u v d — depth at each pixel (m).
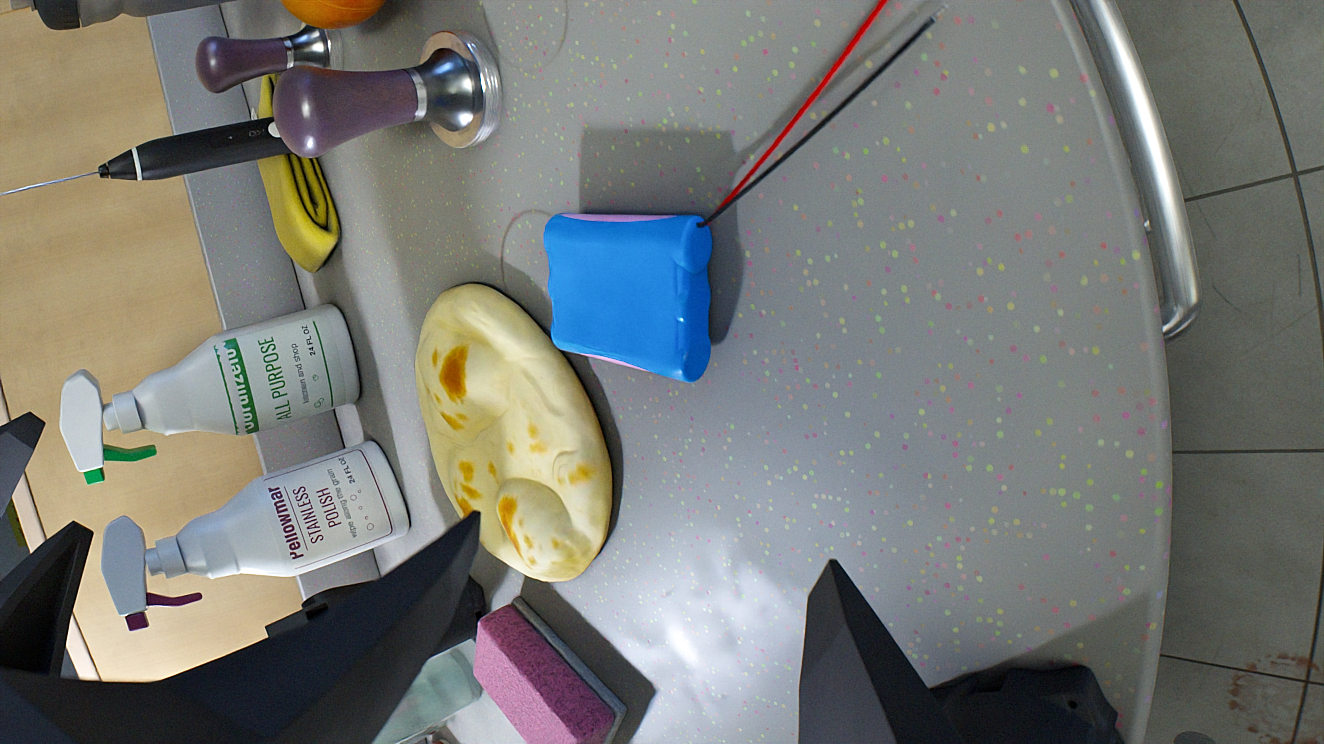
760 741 0.137
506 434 0.295
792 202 0.130
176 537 0.465
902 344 0.100
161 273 0.640
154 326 0.628
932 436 0.090
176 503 0.594
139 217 0.647
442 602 0.083
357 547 0.466
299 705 0.058
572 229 0.205
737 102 0.142
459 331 0.323
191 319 0.637
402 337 0.424
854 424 0.115
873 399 0.109
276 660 0.065
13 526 4.155
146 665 0.546
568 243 0.207
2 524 4.142
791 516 0.137
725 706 0.158
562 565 0.247
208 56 0.388
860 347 0.113
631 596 0.220
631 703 0.218
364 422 0.544
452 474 0.350
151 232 0.647
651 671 0.205
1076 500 0.050
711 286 0.167
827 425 0.125
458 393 0.311
